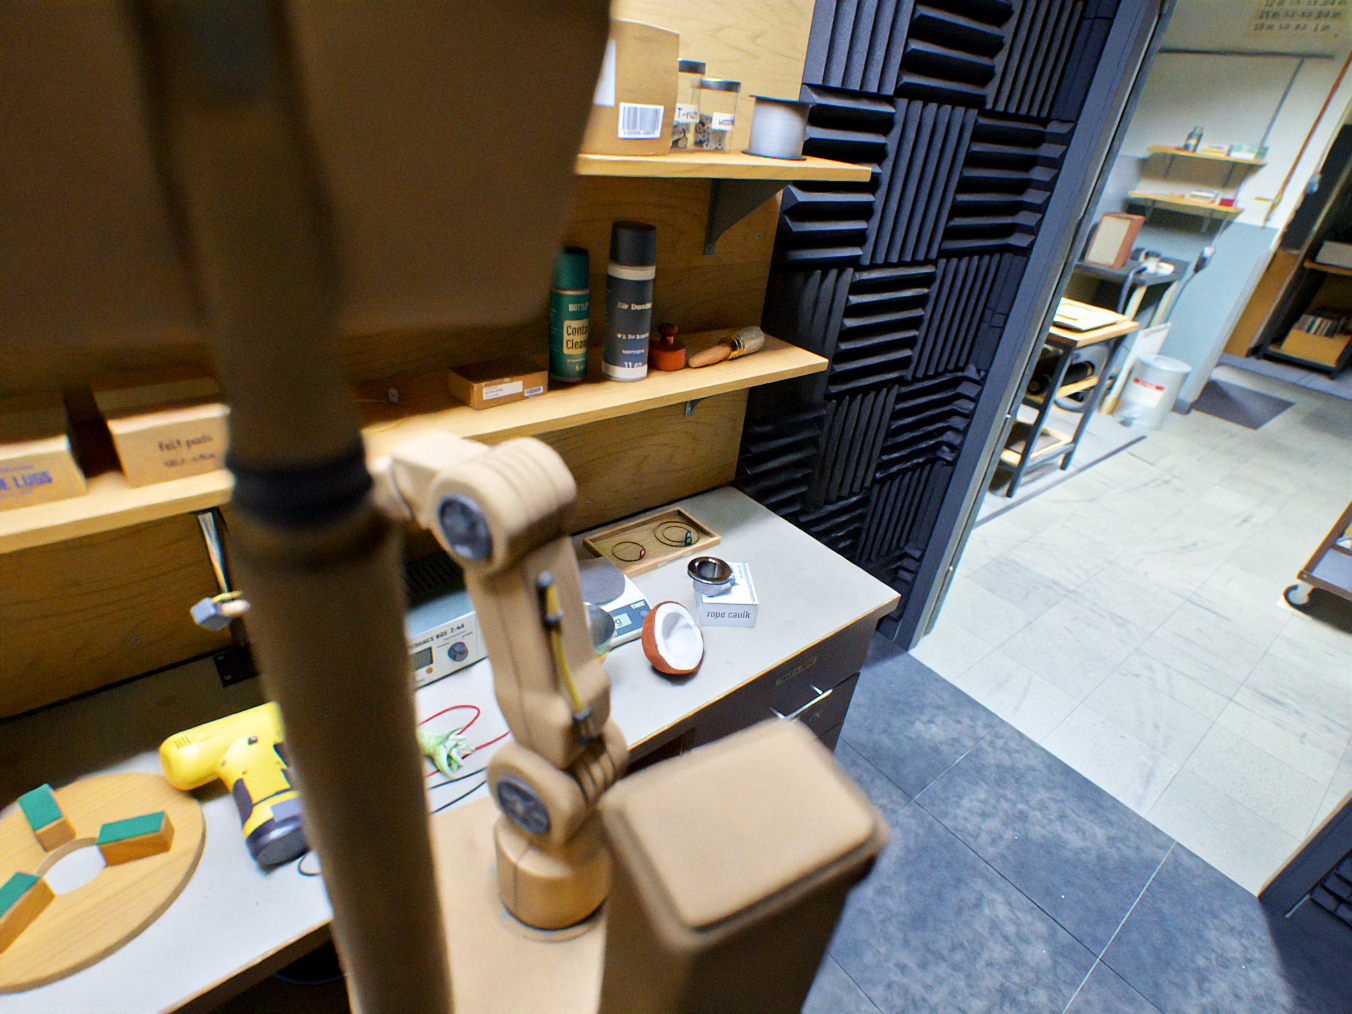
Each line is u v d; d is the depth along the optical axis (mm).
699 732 1041
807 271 1364
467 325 985
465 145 182
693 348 1184
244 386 189
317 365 194
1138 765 2080
